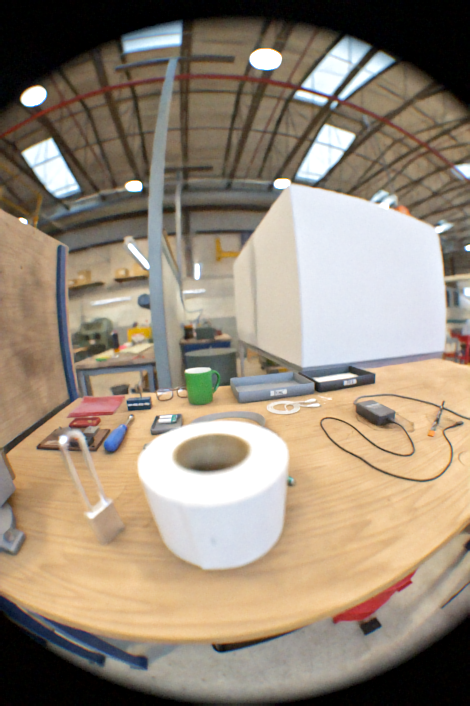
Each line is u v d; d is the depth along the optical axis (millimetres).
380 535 181
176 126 3652
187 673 251
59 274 674
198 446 265
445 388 578
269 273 1483
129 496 284
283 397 679
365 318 1151
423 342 1264
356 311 1135
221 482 178
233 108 3294
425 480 240
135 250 2204
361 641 311
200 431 274
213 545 164
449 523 151
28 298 512
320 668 238
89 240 5653
